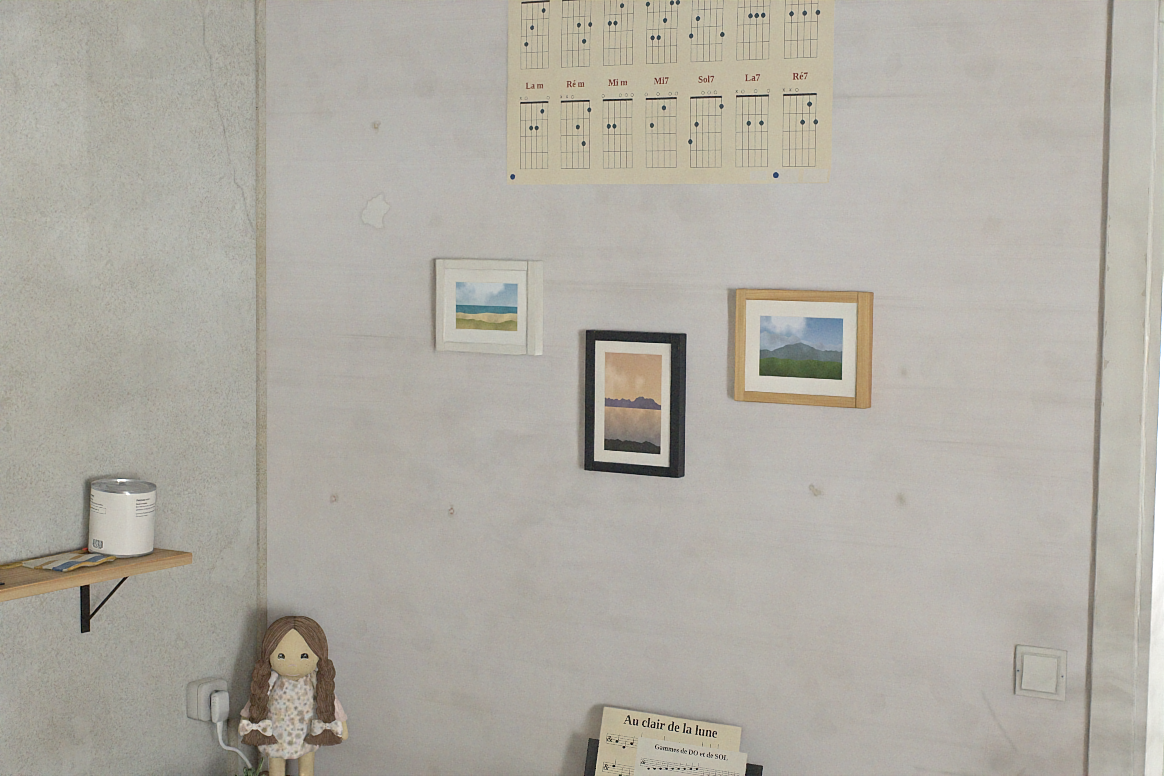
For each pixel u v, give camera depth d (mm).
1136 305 2900
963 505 3081
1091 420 2964
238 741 3816
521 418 3510
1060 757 3023
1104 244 2936
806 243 3194
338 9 3668
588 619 3463
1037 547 3021
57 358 3353
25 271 3280
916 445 3116
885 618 3163
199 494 3683
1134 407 2912
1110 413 2931
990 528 3059
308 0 3704
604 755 3378
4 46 3214
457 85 3537
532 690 3536
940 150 3062
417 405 3630
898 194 3104
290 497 3807
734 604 3307
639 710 3420
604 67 3366
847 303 3140
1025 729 3050
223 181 3695
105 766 3503
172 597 3633
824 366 3169
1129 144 2890
